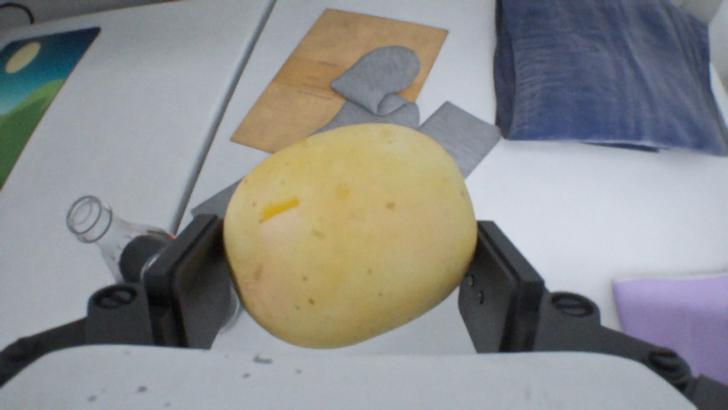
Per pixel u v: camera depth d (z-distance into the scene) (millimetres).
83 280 365
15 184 438
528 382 50
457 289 334
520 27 429
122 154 440
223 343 327
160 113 466
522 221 359
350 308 96
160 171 422
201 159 440
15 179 443
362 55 476
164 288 83
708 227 337
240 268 103
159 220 391
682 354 274
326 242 92
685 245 331
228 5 566
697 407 61
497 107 412
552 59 389
